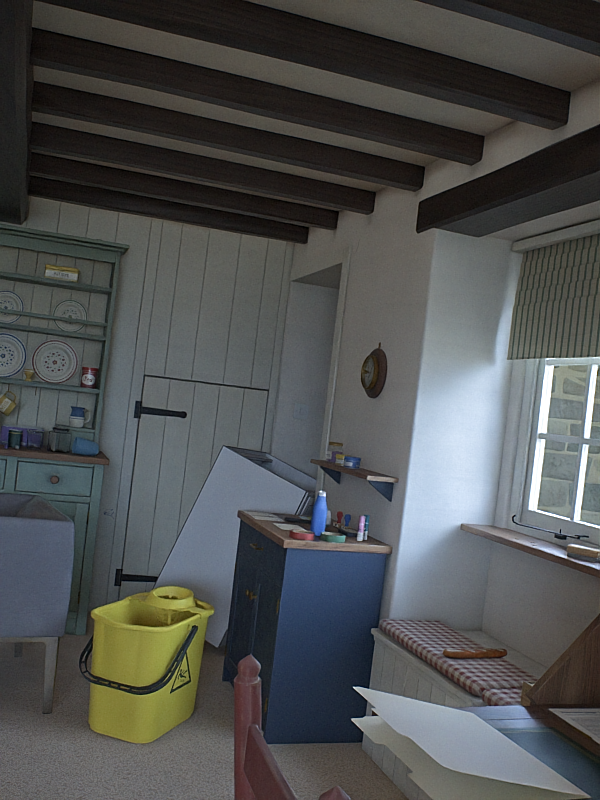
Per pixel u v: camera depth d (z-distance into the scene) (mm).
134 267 4558
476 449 3211
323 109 2655
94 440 4333
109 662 2908
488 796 1065
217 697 3456
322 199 3654
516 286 3246
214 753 2896
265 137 3065
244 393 4777
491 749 1179
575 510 2854
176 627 2936
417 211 3295
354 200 3703
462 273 3169
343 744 3113
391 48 2198
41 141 3274
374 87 2537
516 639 3013
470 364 3191
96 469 4077
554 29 1834
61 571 3039
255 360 4791
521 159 2588
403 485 3135
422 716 1244
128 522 4590
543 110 2353
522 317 3116
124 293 4545
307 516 3750
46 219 4403
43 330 4241
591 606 2647
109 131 3288
